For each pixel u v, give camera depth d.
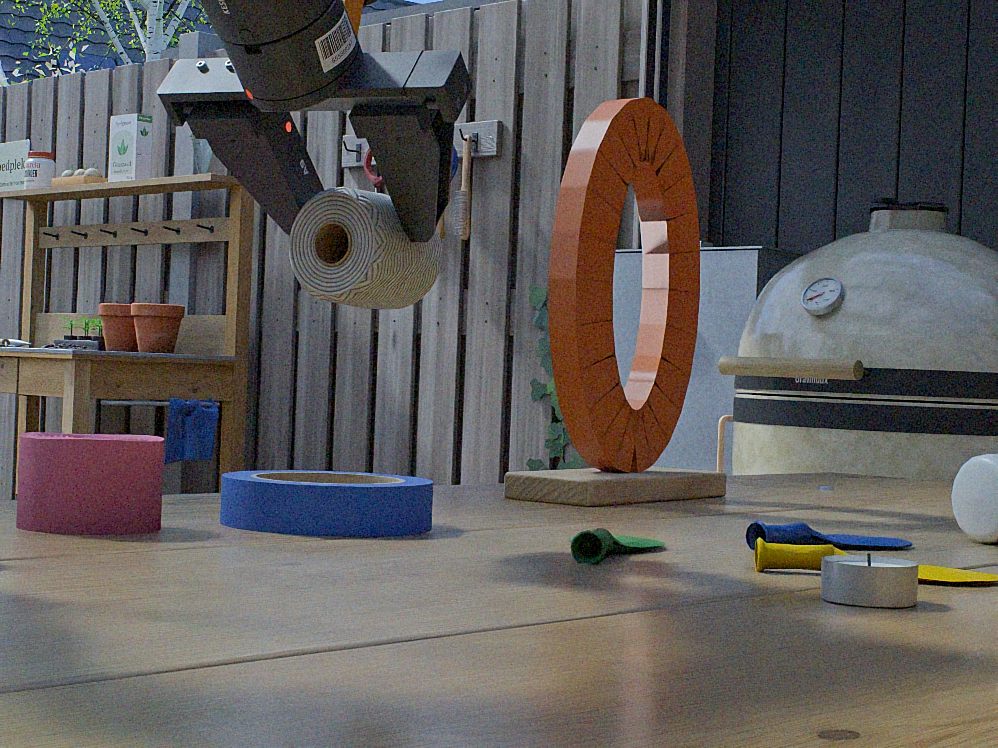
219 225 4.881
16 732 0.374
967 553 0.861
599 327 1.103
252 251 4.906
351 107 0.751
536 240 4.122
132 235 5.190
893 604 0.638
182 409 4.585
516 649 0.511
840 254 2.602
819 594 0.672
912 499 1.249
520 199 4.163
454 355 4.311
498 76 4.227
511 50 4.198
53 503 0.782
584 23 4.031
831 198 3.497
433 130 0.770
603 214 1.102
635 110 1.129
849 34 3.478
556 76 4.090
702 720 0.417
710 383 3.138
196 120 0.771
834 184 3.494
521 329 4.149
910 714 0.435
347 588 0.633
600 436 1.108
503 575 0.692
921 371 2.452
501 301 4.199
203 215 5.078
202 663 0.470
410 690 0.440
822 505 1.153
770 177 3.605
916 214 2.661
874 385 2.469
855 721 0.423
